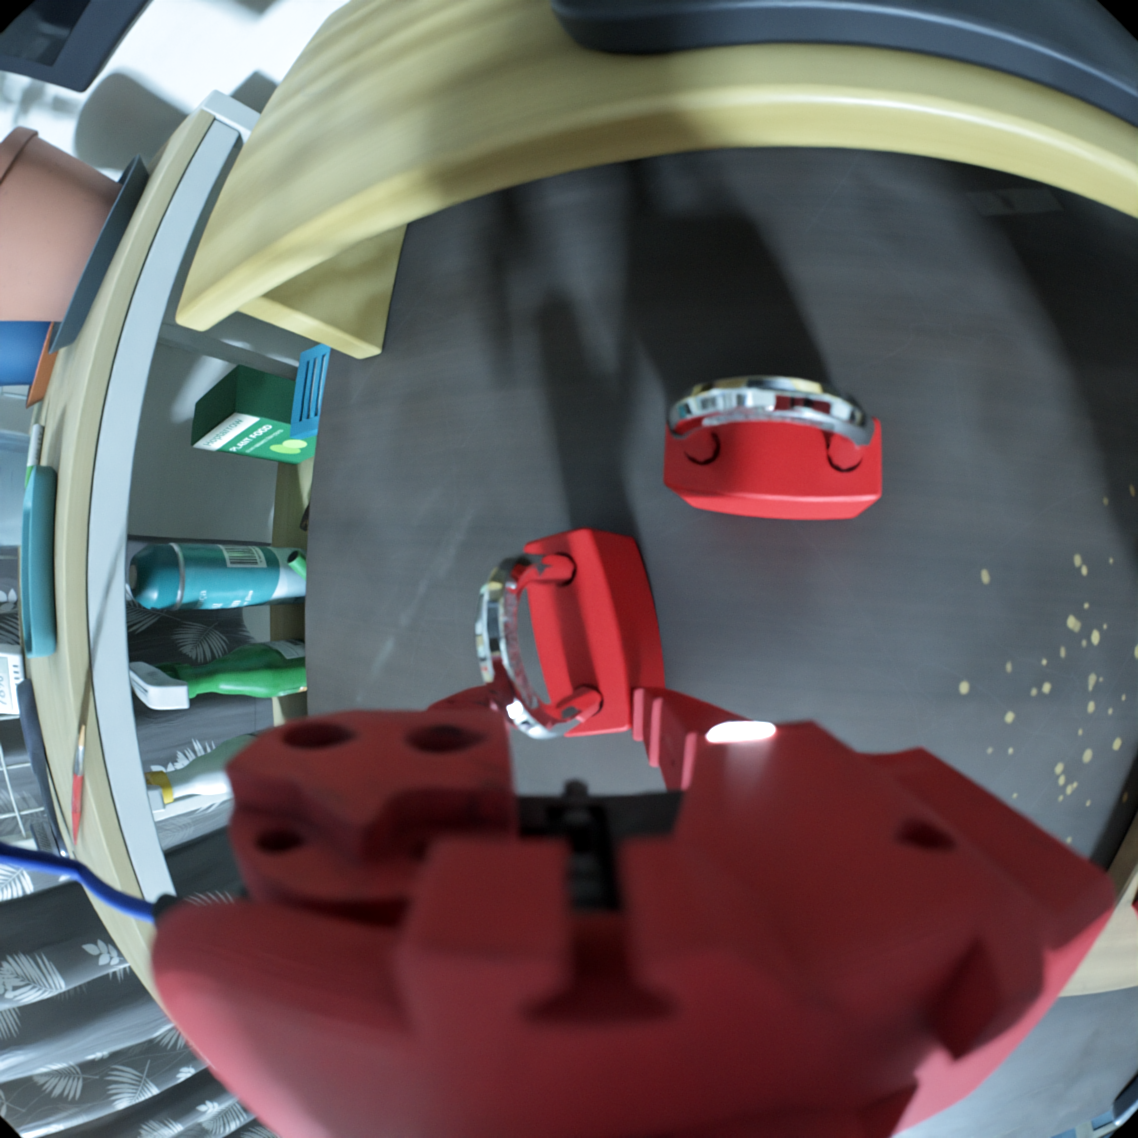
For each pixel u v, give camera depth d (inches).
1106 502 3.20
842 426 2.46
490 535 6.27
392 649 6.95
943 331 4.02
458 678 6.48
